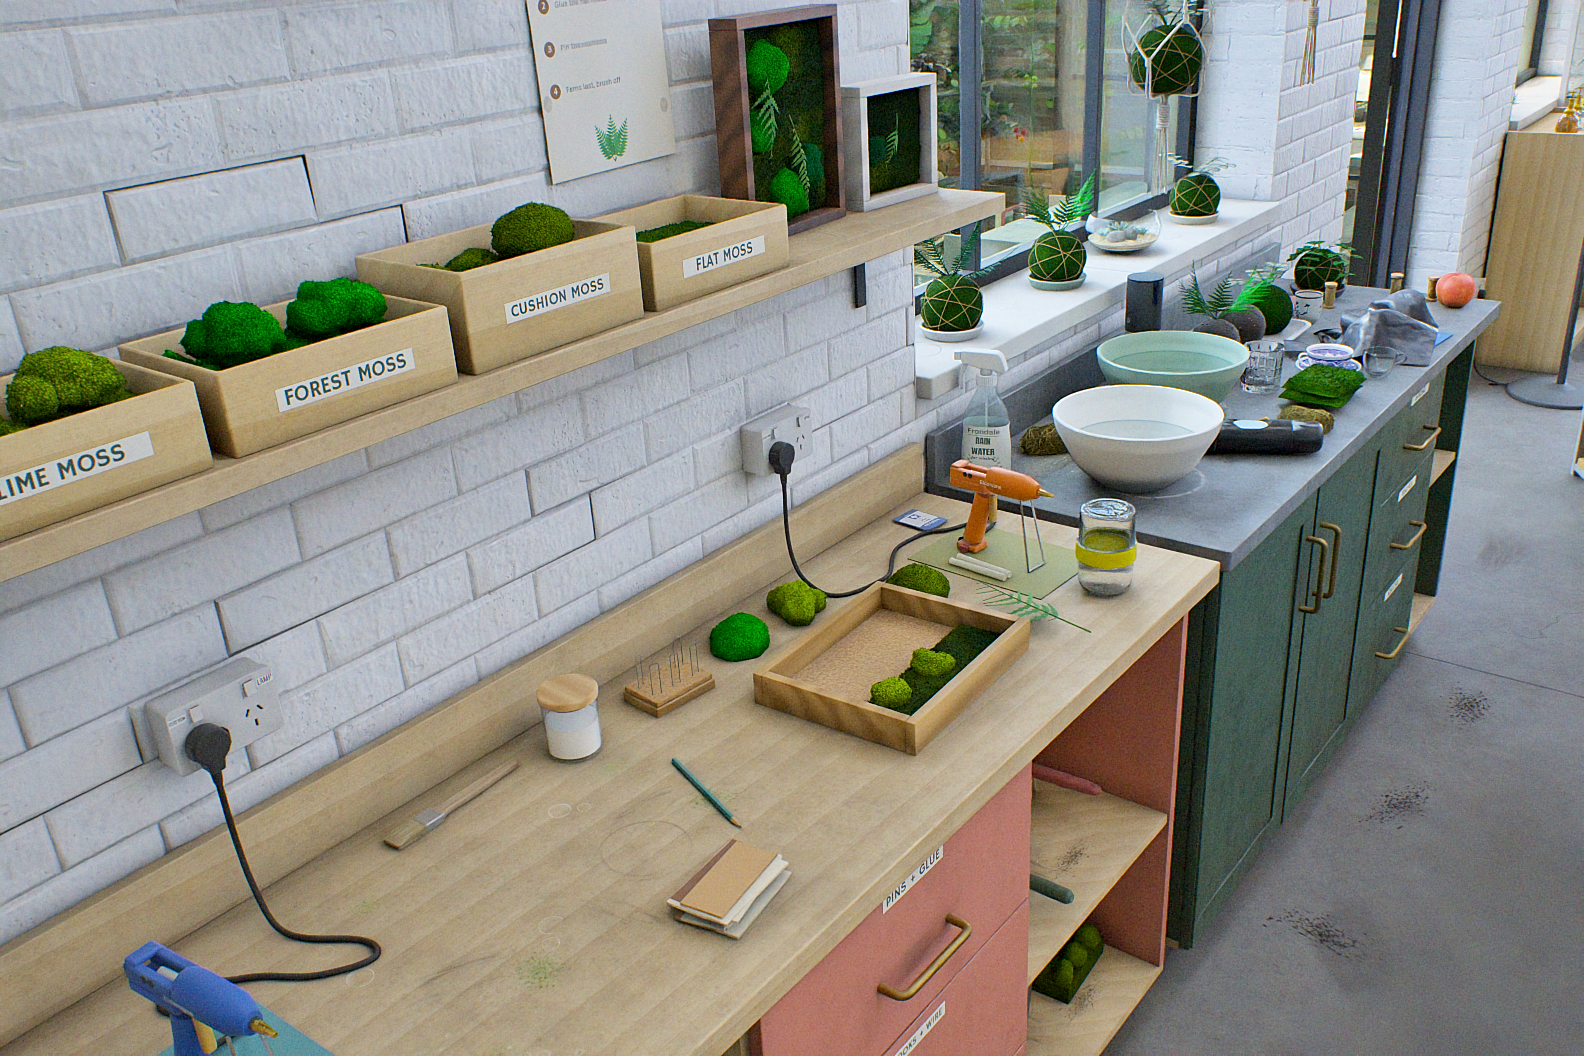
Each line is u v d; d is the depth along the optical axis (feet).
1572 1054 7.482
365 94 4.495
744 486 6.529
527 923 4.527
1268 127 10.977
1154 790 7.311
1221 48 10.987
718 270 5.094
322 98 4.378
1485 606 12.126
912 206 6.378
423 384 4.148
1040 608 6.340
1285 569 7.769
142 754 4.399
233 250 4.260
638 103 5.440
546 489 5.519
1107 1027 7.348
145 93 3.938
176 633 4.381
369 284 4.176
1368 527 9.014
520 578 5.530
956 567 6.772
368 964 4.390
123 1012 4.255
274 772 4.788
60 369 3.505
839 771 5.226
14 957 4.114
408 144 4.665
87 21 3.779
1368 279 17.959
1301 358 9.292
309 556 4.717
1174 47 7.291
